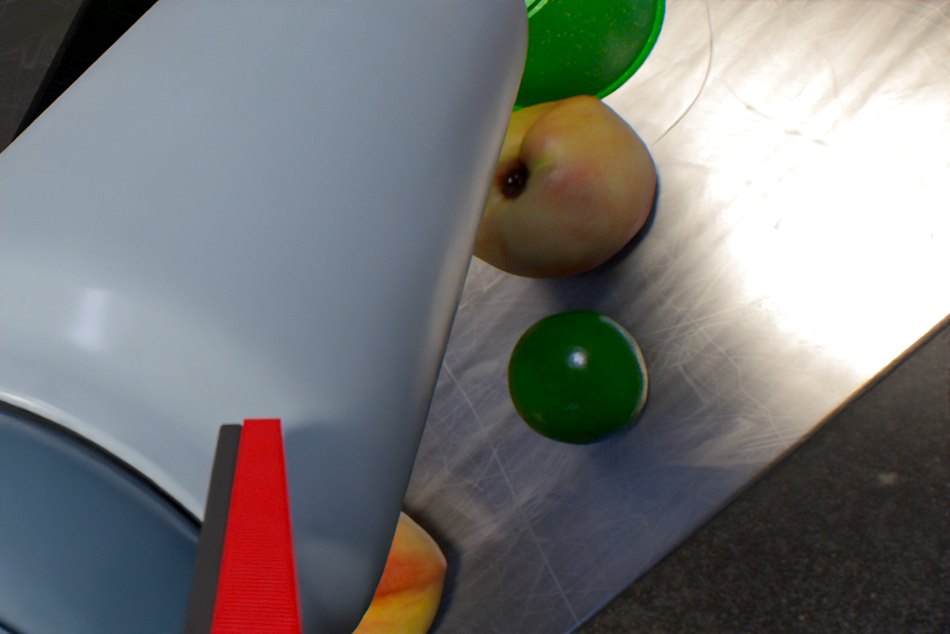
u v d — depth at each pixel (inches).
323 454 3.44
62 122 4.56
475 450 18.80
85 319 3.39
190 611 2.20
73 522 2.86
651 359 16.65
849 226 14.73
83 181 3.90
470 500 18.92
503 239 15.76
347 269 3.90
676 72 16.15
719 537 44.92
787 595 43.28
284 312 3.55
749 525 44.09
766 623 43.87
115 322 3.37
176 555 2.97
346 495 3.51
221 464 2.78
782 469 43.13
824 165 14.89
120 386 3.29
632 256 16.75
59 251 3.54
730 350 15.86
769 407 15.55
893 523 40.63
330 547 3.54
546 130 15.11
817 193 14.97
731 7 15.58
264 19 5.04
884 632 41.04
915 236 14.22
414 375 4.14
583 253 15.35
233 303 3.46
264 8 5.15
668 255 16.38
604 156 14.81
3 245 3.64
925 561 40.01
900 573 40.57
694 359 16.21
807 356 15.17
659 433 16.63
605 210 14.89
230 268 3.56
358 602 3.83
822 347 15.04
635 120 16.60
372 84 4.79
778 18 15.17
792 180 15.17
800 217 15.13
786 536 43.17
